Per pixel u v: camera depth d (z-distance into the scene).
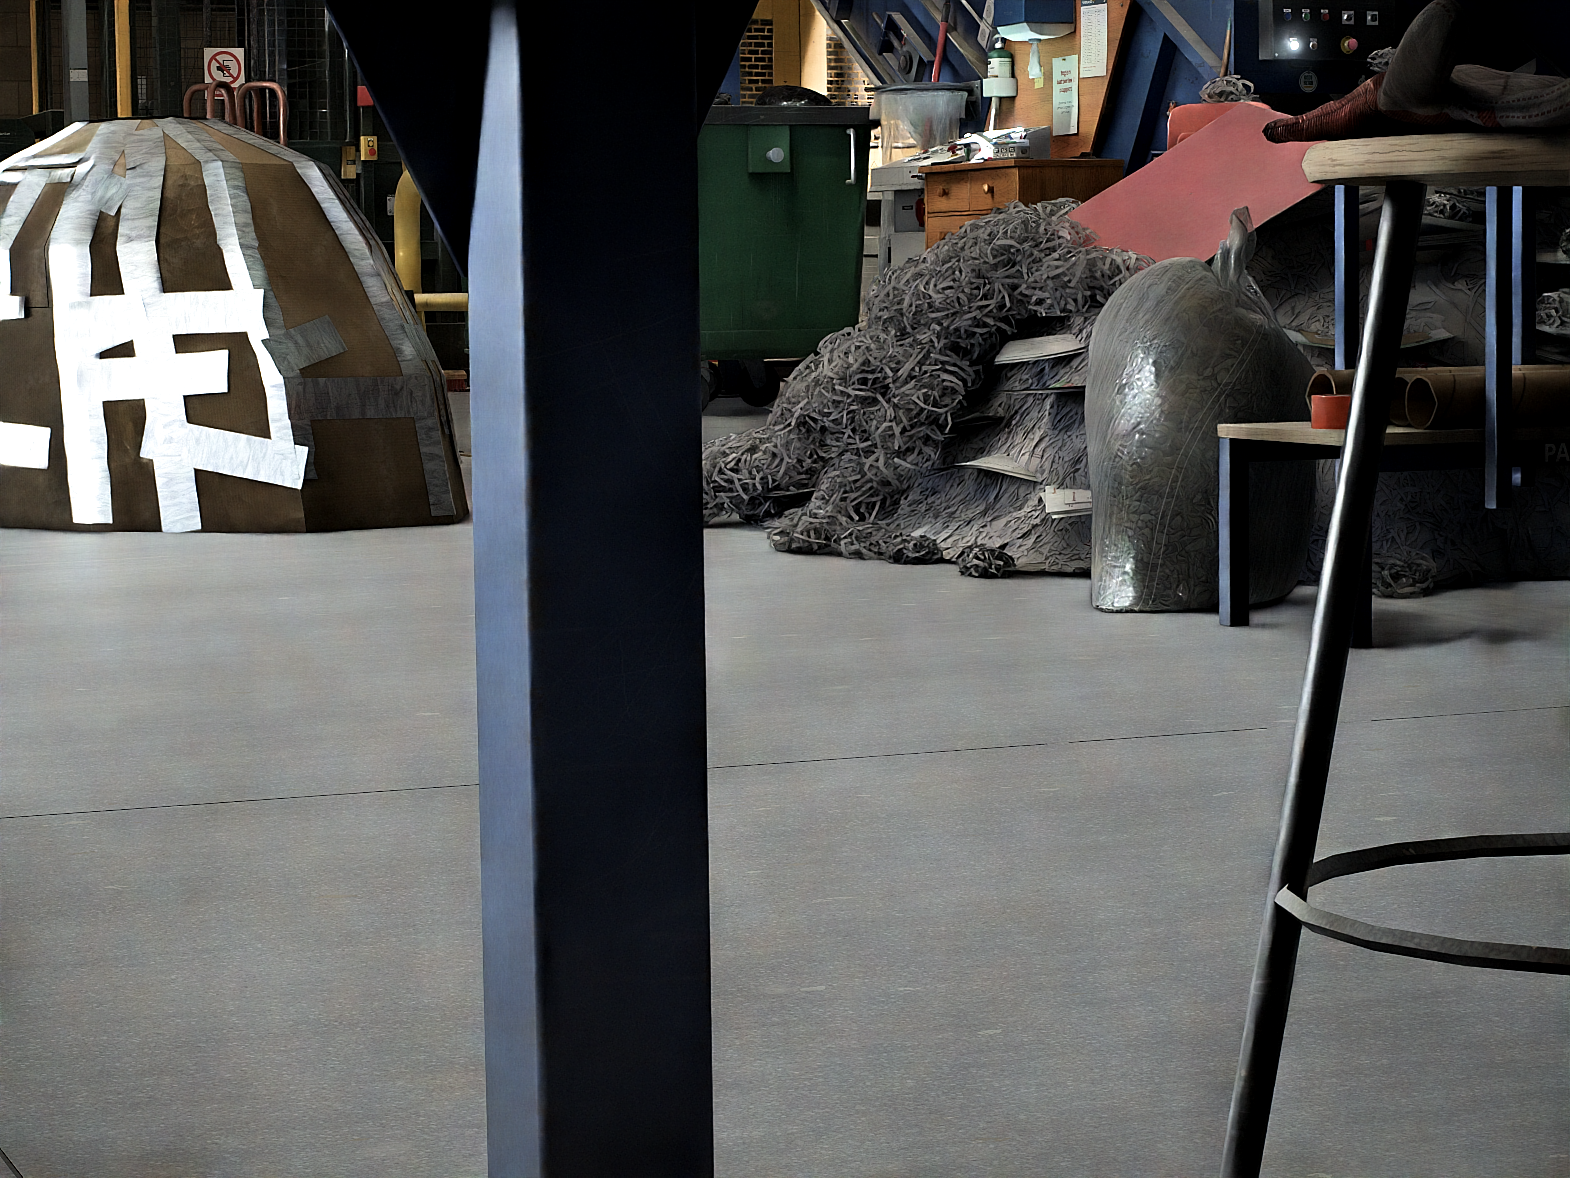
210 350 8.014
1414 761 3.979
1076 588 6.246
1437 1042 2.526
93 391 8.090
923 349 7.269
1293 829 1.739
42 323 8.187
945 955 2.880
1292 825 1.740
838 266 14.413
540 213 1.085
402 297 8.480
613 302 1.097
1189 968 2.811
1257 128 6.955
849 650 5.258
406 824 3.621
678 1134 1.127
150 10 19.302
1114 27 12.985
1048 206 7.679
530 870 1.105
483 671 1.141
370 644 5.445
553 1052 1.108
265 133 18.471
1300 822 1.738
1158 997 2.699
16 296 8.246
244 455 7.970
